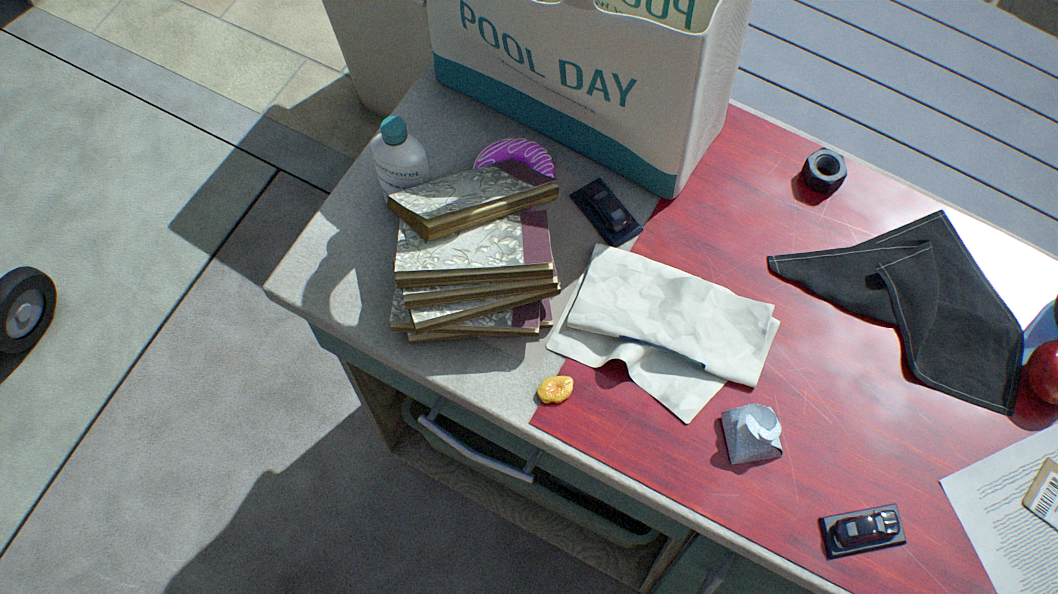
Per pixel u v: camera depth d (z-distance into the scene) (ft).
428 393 4.217
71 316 7.145
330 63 8.025
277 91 7.920
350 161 7.639
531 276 3.487
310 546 6.447
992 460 3.575
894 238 3.974
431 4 3.809
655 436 3.655
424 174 3.767
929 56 5.603
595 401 3.712
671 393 3.697
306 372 6.944
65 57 8.142
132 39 8.191
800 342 3.798
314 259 3.976
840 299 3.837
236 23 8.227
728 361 3.737
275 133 7.759
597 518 5.457
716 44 3.416
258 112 7.841
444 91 4.302
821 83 5.518
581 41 3.362
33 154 7.745
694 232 3.996
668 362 3.766
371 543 6.454
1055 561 3.424
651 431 3.663
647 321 3.708
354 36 6.822
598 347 3.793
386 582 6.349
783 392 3.716
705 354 3.709
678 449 3.633
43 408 6.851
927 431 3.644
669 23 3.787
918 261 3.815
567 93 3.717
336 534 6.479
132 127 7.826
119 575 6.364
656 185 3.987
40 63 8.135
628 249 3.977
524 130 4.213
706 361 3.700
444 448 6.056
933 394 3.703
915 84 5.518
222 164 7.659
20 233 7.443
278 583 6.348
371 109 7.762
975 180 5.256
